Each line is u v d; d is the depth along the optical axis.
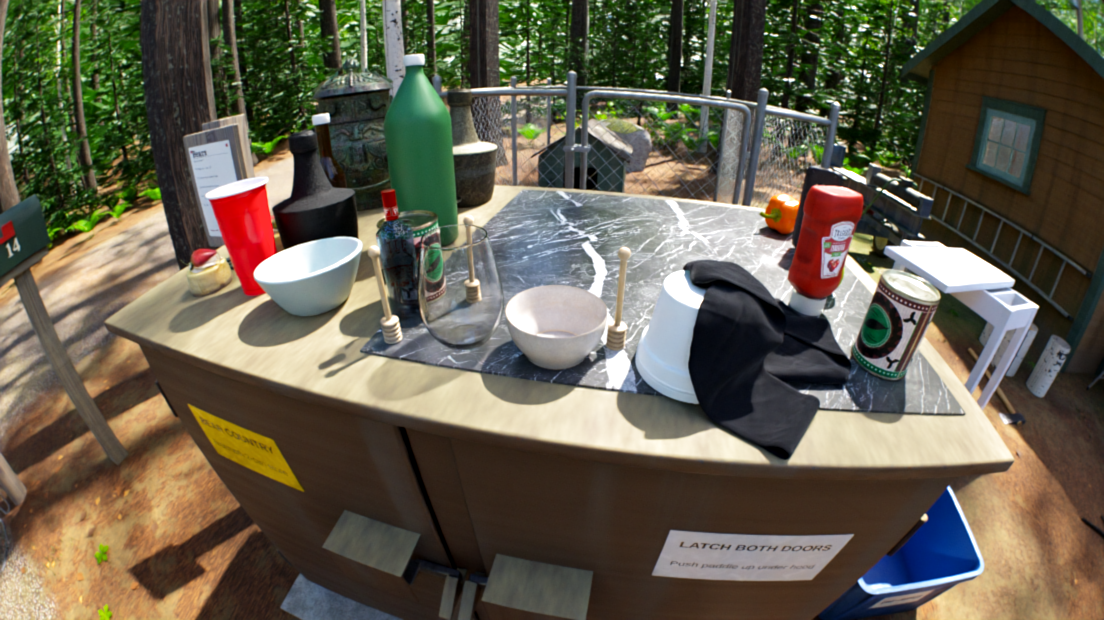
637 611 0.569
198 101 1.416
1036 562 0.796
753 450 0.312
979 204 2.899
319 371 0.384
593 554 0.481
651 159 7.198
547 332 0.447
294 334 0.438
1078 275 1.653
